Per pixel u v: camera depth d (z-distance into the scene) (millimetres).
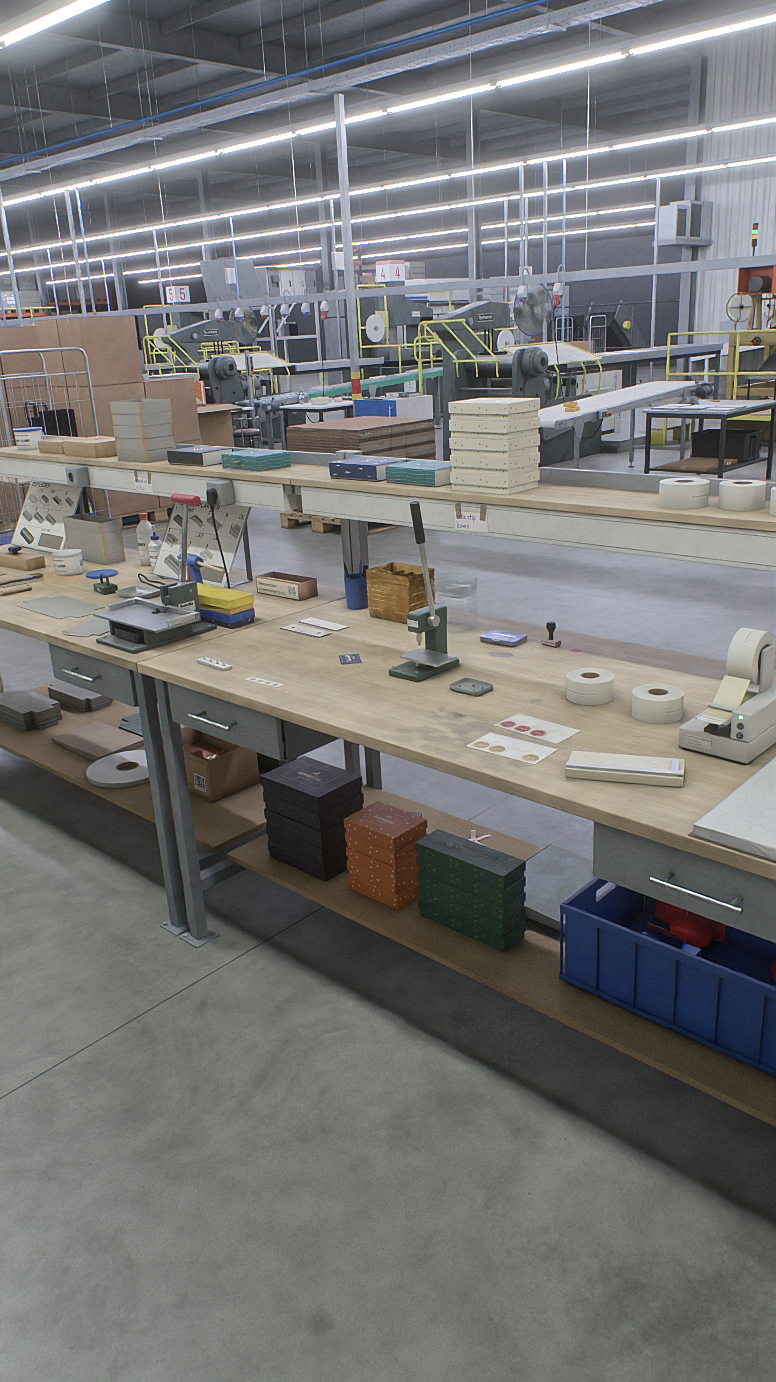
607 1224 2049
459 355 12249
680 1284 1915
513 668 2578
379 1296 1923
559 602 6497
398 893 2776
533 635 2835
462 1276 1954
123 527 9743
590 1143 2251
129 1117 2397
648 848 1812
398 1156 2243
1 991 2889
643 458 12618
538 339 22361
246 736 2577
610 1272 1946
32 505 4426
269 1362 1811
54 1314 1921
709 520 2178
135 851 3636
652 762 1951
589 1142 2254
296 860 3009
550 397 12248
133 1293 1955
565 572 7245
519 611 6346
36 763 3907
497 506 2561
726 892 1726
